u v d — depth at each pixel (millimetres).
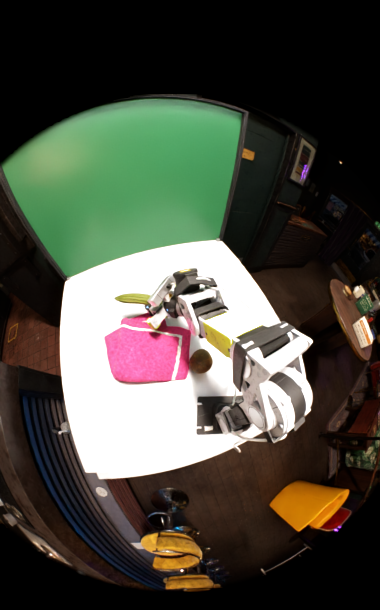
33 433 484
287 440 1083
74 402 445
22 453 260
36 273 798
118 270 655
